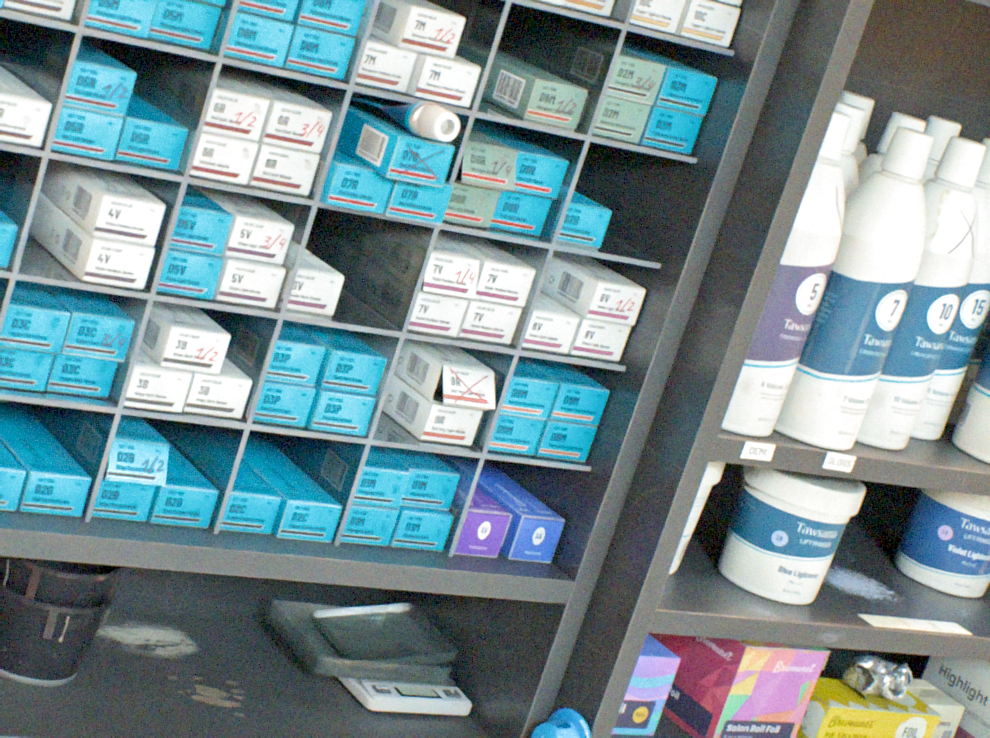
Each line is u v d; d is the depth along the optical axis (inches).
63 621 67.85
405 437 73.21
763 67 68.10
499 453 76.66
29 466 64.12
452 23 64.62
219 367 65.27
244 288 64.71
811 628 74.49
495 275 68.26
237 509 67.27
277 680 74.44
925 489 82.83
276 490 68.46
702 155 69.49
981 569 82.30
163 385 64.51
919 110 83.90
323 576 67.71
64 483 64.32
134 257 62.70
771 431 71.62
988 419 76.82
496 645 75.31
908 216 70.61
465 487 73.12
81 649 69.02
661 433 70.69
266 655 76.26
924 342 73.60
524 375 70.38
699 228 69.20
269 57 62.31
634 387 70.82
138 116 61.90
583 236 69.44
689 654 80.65
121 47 67.51
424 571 69.29
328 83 63.18
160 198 63.77
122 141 61.58
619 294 70.45
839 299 71.15
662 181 71.02
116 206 62.06
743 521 75.93
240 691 72.66
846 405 71.82
